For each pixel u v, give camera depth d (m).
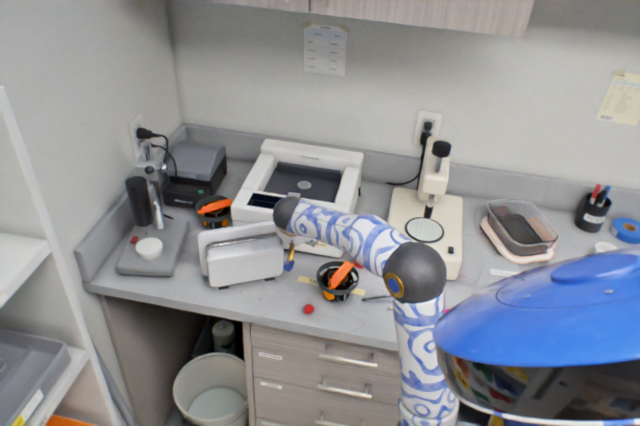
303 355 1.401
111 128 1.377
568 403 0.336
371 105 1.620
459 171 1.670
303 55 1.569
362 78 1.575
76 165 1.256
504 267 1.467
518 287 0.471
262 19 1.529
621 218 1.621
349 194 1.472
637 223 1.606
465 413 2.124
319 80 1.606
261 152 1.615
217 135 1.770
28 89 1.062
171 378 2.019
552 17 1.374
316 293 1.361
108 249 1.416
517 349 0.364
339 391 1.402
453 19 1.126
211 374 2.028
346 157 1.578
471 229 1.587
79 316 0.939
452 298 1.370
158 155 1.368
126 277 1.374
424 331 0.828
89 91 1.259
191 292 1.344
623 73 1.419
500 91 1.516
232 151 1.797
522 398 0.355
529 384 0.351
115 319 1.517
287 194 1.533
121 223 1.460
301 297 1.349
